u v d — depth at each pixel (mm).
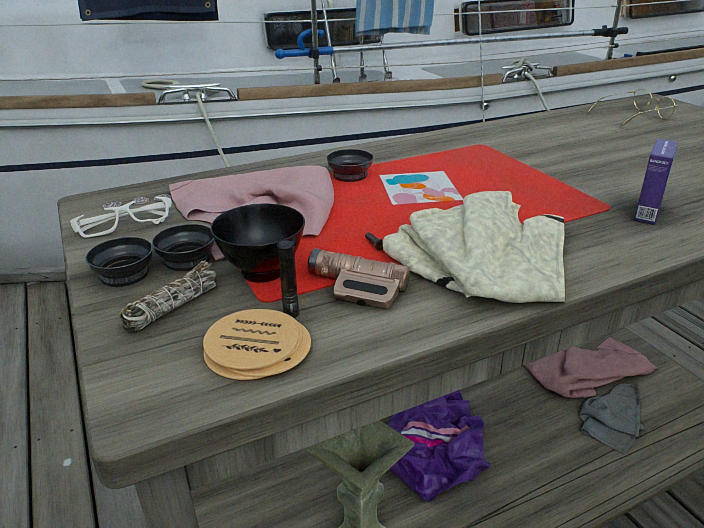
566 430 1340
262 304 697
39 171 2529
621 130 1236
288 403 562
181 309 690
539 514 1153
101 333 652
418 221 772
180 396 565
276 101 2613
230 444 553
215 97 2584
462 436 1247
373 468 966
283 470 1253
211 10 2422
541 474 1235
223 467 618
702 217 882
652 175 832
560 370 1502
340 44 3089
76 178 2569
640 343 1606
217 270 765
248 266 699
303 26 3447
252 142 2666
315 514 1159
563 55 3461
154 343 636
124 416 543
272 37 3973
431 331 649
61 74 2842
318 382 580
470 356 653
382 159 1103
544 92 3011
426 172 1038
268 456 641
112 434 524
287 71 3072
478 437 1244
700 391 1441
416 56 3334
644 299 761
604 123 1278
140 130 2514
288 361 596
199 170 2663
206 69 2980
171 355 618
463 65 3253
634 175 1025
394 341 634
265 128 2651
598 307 721
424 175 1026
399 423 1325
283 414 566
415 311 682
